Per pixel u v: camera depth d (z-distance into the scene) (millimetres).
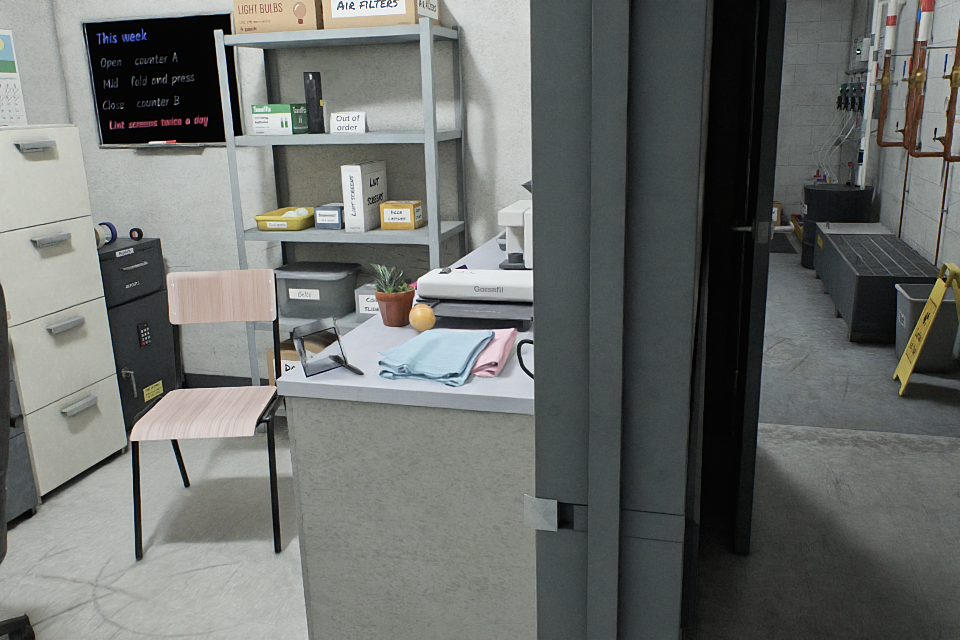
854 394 3791
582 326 701
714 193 3155
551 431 735
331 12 2998
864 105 6205
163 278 3790
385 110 3424
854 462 3101
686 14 614
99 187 3910
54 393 2975
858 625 2159
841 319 5030
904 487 2896
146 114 3736
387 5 2942
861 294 4425
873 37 6048
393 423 1432
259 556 2574
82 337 3096
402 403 1403
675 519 725
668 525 729
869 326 4457
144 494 3011
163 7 3572
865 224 6005
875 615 2198
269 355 3488
